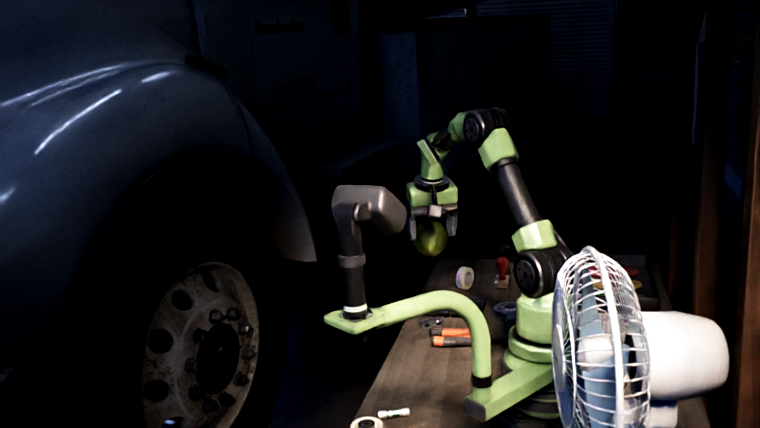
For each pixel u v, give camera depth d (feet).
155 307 6.934
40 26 6.512
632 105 27.373
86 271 6.524
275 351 8.844
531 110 20.505
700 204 4.597
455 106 13.864
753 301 3.393
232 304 7.855
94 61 6.870
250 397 8.491
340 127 12.134
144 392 7.004
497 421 3.929
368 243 11.722
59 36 6.644
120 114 6.450
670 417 2.933
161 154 6.717
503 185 3.922
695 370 2.767
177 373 7.108
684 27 5.440
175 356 7.110
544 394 3.751
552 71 31.075
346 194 2.974
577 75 30.860
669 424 2.942
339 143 11.453
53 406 6.273
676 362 2.769
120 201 6.277
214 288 8.408
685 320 2.852
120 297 6.485
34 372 6.356
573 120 31.289
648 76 27.174
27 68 6.458
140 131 6.535
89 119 6.256
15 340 5.410
